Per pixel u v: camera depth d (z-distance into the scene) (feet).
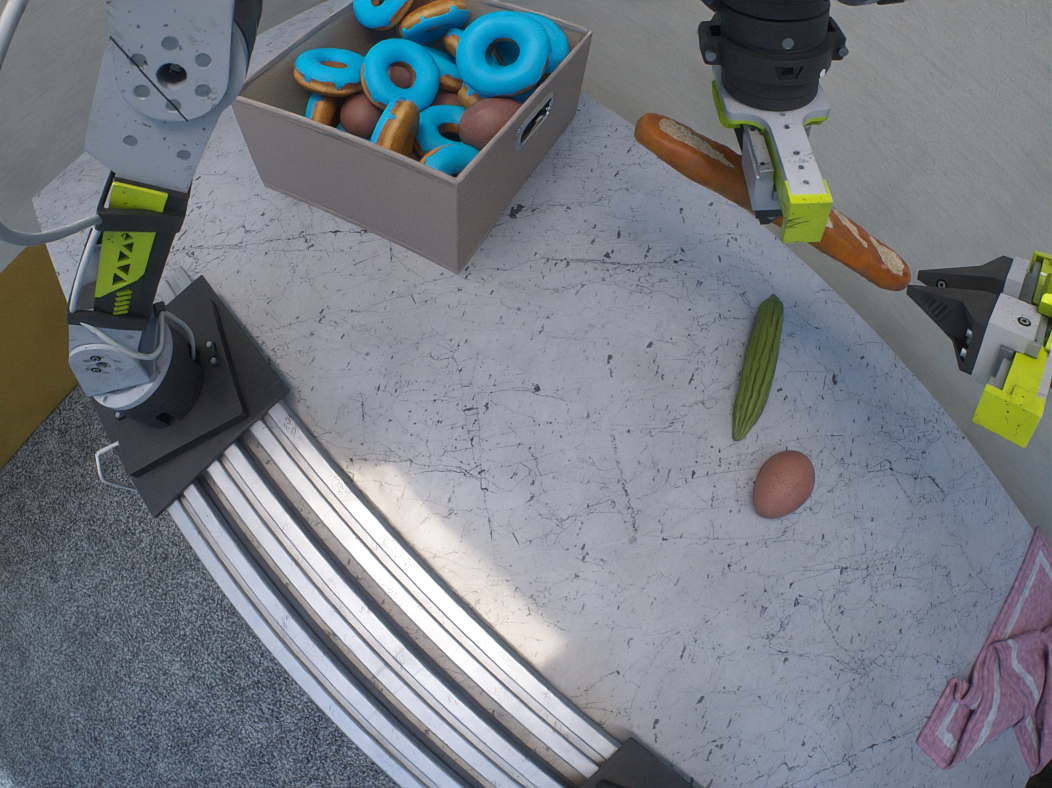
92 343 0.879
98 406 1.340
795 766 1.243
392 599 1.263
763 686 1.345
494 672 1.236
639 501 1.534
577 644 1.374
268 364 1.440
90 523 3.674
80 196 1.807
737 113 0.728
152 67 0.401
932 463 1.651
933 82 1.269
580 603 1.417
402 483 1.501
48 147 2.388
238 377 1.416
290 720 3.336
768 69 0.616
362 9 1.594
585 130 2.064
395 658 1.208
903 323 2.127
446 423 1.575
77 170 1.865
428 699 1.196
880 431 1.680
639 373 1.680
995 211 1.374
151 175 0.561
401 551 1.309
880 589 1.468
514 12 1.347
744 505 1.549
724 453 1.606
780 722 1.301
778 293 1.847
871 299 2.216
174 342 1.194
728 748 1.270
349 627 1.226
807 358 1.758
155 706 3.196
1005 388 0.539
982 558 1.520
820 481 1.594
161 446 1.274
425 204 1.470
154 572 3.617
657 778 1.110
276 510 1.314
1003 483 2.034
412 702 1.170
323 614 1.231
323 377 1.595
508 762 1.129
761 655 1.381
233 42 0.430
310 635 1.216
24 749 2.741
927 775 1.202
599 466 1.563
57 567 3.475
